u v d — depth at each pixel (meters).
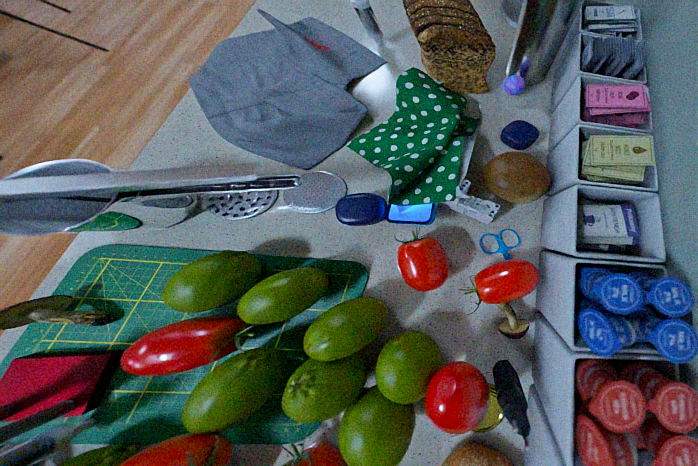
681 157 0.225
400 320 0.251
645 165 0.252
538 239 0.299
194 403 0.169
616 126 0.251
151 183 0.171
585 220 0.234
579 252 0.215
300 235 0.266
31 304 0.199
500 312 0.266
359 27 0.376
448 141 0.278
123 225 0.216
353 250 0.268
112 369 0.207
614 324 0.163
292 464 0.182
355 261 0.264
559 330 0.197
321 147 0.300
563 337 0.188
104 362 0.203
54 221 0.209
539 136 0.351
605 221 0.232
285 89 0.314
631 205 0.238
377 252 0.270
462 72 0.307
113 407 0.201
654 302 0.169
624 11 0.303
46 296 0.205
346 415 0.189
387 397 0.189
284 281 0.203
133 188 0.176
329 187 0.285
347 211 0.252
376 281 0.260
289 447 0.193
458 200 0.255
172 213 0.241
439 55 0.274
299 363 0.227
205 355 0.186
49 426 0.193
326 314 0.205
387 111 0.332
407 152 0.283
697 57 0.228
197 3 1.356
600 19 0.300
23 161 0.984
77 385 0.196
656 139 0.262
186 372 0.214
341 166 0.298
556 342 0.201
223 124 0.294
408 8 0.251
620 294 0.168
